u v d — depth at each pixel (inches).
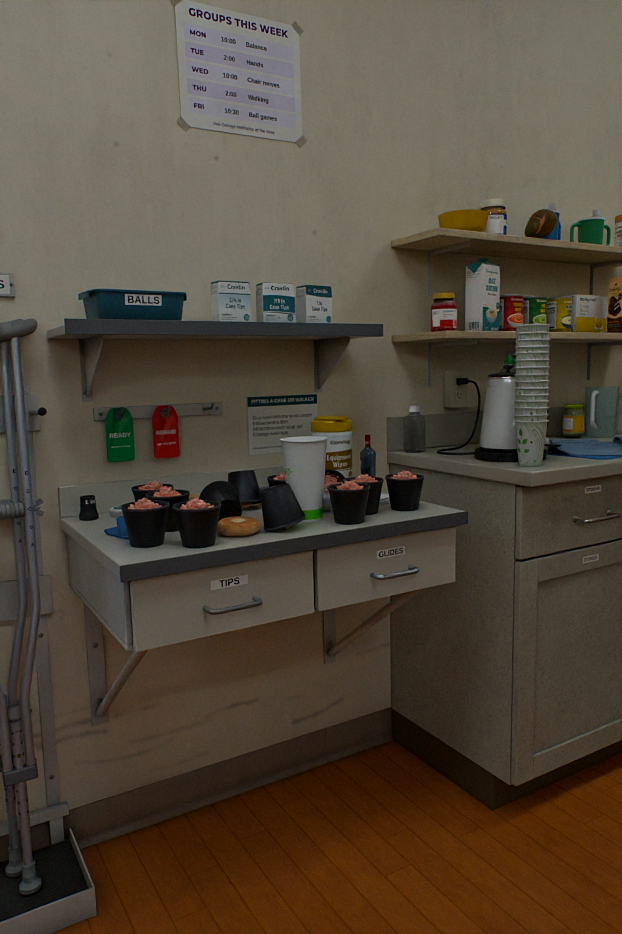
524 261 89.49
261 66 68.81
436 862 64.58
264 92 69.26
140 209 64.43
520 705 67.96
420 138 79.35
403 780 77.56
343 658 81.62
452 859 64.93
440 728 78.07
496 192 85.90
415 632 80.45
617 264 92.36
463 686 74.15
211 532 51.20
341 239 75.54
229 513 58.02
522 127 86.92
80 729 66.74
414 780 77.51
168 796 71.97
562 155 90.91
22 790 59.07
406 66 77.39
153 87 63.86
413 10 77.08
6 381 59.02
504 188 86.49
